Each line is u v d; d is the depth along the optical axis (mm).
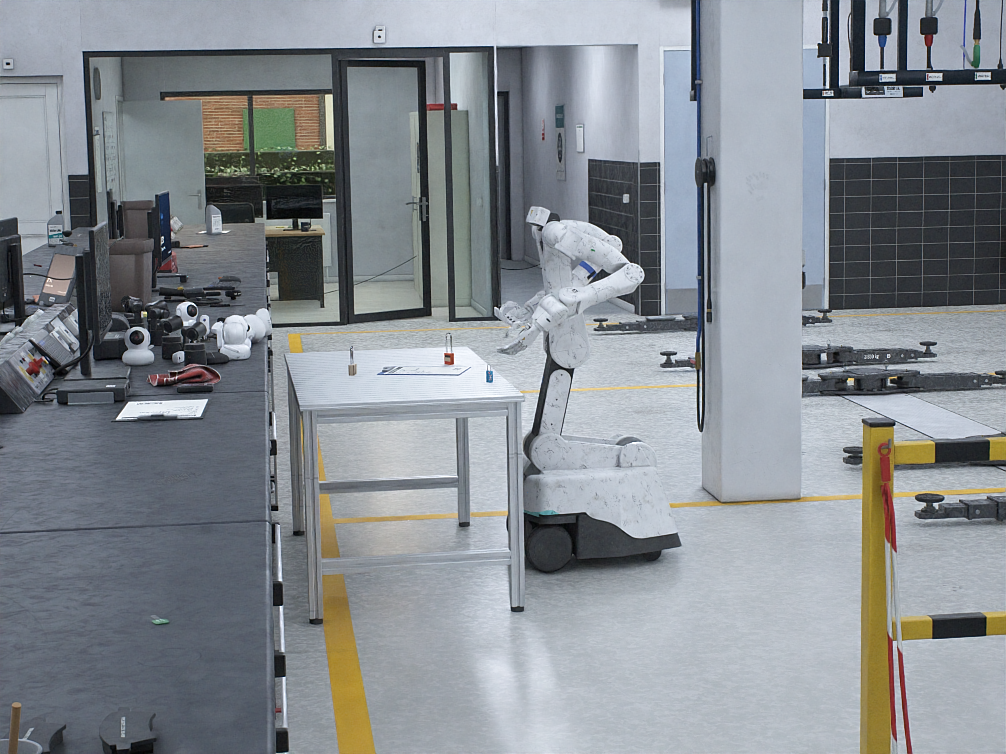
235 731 2143
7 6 15219
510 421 6293
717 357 8125
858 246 16481
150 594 2792
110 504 3481
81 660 2446
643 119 16068
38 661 2445
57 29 15298
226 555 3041
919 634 4294
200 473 3782
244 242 11835
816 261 16463
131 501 3506
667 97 16079
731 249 8005
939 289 16638
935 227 16554
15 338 5455
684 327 14987
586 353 7001
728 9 7860
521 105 23199
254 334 6097
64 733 2148
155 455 4005
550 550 6922
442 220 17362
